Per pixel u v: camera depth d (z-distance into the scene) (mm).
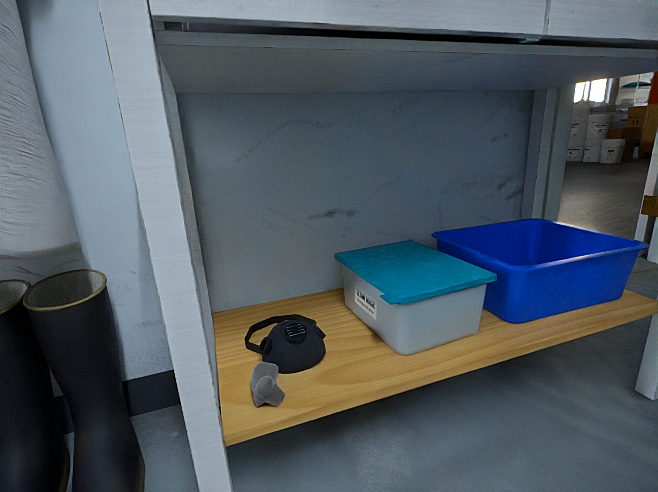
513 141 1031
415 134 920
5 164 471
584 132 5963
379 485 659
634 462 677
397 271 688
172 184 364
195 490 668
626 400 828
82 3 633
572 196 3176
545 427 766
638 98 8867
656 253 1606
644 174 4230
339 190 890
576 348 1029
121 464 637
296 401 540
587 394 853
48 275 725
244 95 760
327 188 878
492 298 748
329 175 871
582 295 745
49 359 626
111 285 770
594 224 2269
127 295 786
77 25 638
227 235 825
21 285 677
